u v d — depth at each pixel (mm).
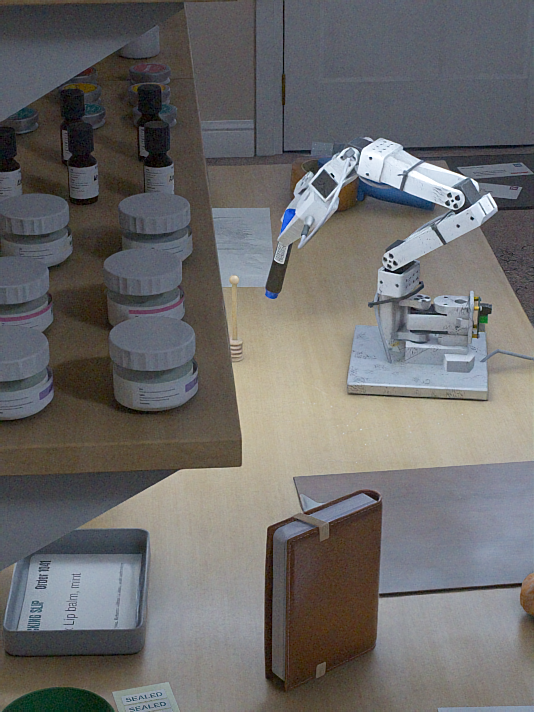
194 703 1402
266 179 2584
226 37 5198
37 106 1665
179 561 1601
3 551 1094
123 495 1082
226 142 5331
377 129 5371
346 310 2135
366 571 1424
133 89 1665
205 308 1218
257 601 1539
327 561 1387
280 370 1977
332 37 5229
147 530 1596
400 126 5373
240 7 5160
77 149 1389
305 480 1735
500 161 5304
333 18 5202
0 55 948
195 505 1695
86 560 1591
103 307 1219
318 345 2040
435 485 1726
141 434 1043
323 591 1397
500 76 5329
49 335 1175
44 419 1061
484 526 1653
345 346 2037
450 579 1568
